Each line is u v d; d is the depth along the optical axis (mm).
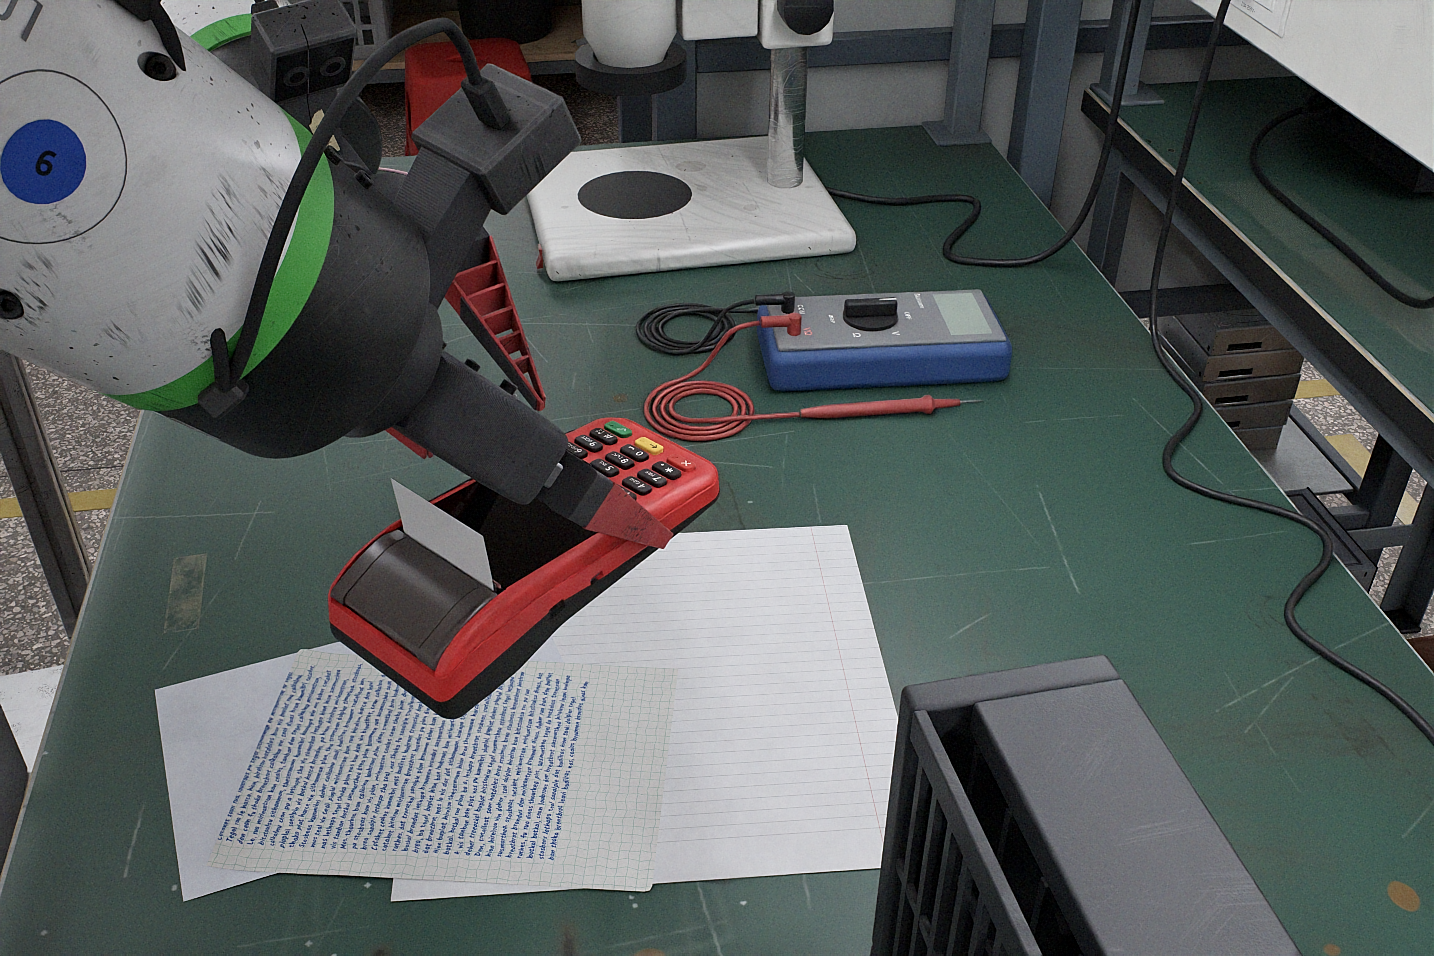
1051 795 451
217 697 742
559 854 659
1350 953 619
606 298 1101
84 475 2172
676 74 1119
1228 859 431
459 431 491
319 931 625
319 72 650
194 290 377
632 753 710
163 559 835
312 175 408
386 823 672
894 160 1325
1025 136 1380
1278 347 1868
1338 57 818
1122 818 444
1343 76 815
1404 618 1912
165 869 651
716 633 785
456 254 495
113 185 346
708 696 745
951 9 1381
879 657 770
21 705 1562
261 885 644
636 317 1077
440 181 486
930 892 547
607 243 1131
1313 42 841
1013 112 1403
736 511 878
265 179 388
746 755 711
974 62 1330
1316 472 1930
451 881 646
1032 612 803
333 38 634
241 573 826
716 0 1104
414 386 484
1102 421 965
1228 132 1311
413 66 2949
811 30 1102
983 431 953
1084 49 1408
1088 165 1510
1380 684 750
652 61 1116
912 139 1367
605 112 3407
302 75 643
